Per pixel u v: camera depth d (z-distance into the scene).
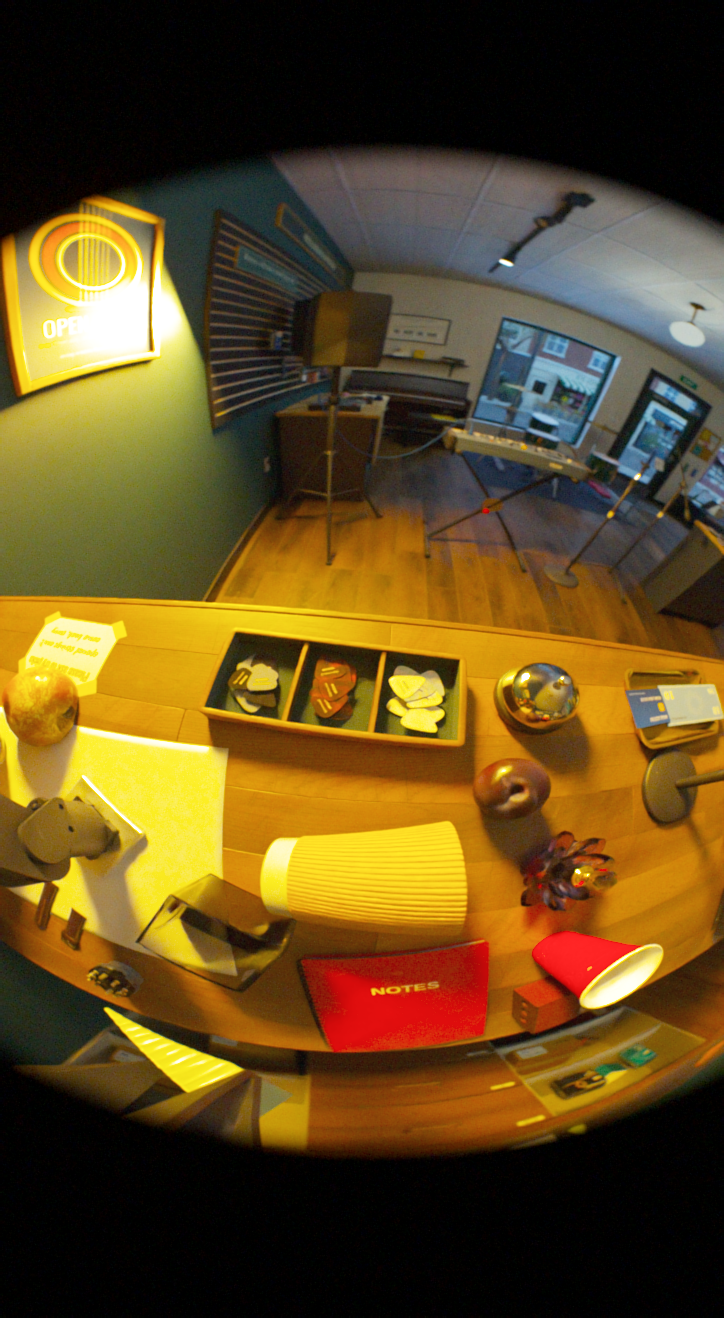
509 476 2.780
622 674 0.331
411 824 0.227
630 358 1.321
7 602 0.300
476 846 0.217
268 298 0.460
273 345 0.786
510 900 0.184
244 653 0.294
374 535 1.873
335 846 0.162
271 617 0.326
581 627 1.630
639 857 0.201
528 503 2.437
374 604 1.556
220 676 0.269
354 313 0.485
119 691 0.260
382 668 0.282
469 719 0.284
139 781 0.216
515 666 0.321
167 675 0.277
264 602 1.503
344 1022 0.074
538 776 0.208
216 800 0.220
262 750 0.250
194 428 0.810
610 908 0.166
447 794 0.243
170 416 0.646
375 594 1.593
